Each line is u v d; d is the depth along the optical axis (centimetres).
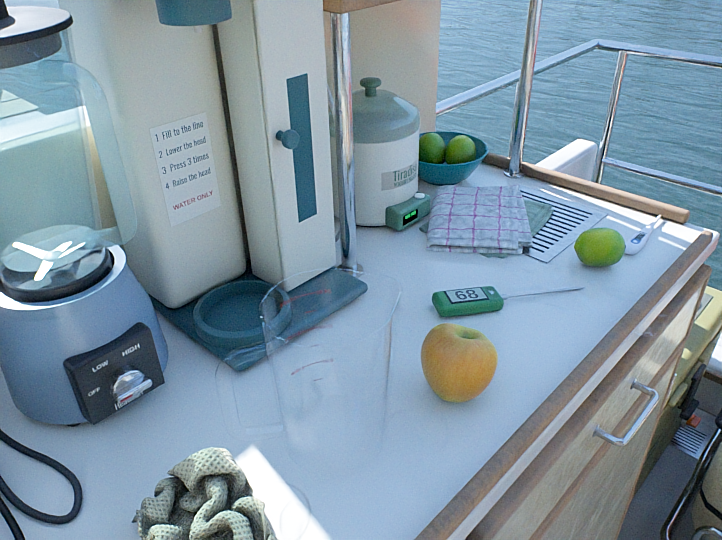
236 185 66.8
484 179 95.1
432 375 53.0
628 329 61.4
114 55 50.0
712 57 139.7
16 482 49.3
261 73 54.0
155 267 61.7
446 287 70.9
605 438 64.0
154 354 54.3
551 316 65.8
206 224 62.9
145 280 65.1
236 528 42.2
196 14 44.9
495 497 48.7
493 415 54.2
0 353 51.3
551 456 55.4
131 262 65.8
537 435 51.1
